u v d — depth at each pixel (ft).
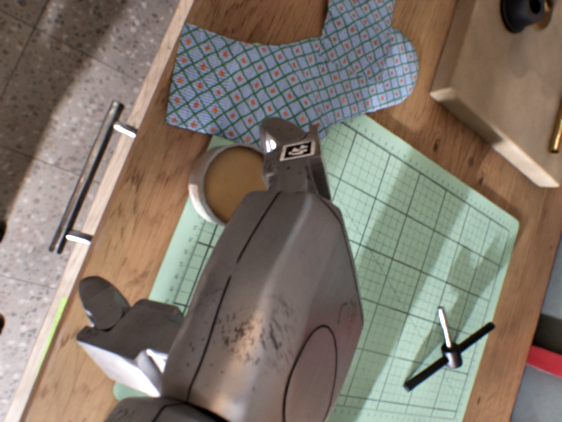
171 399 0.335
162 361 0.449
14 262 3.110
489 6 1.387
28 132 3.092
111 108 1.168
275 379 0.340
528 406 1.884
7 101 3.004
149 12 3.486
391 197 1.330
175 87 0.938
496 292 1.702
